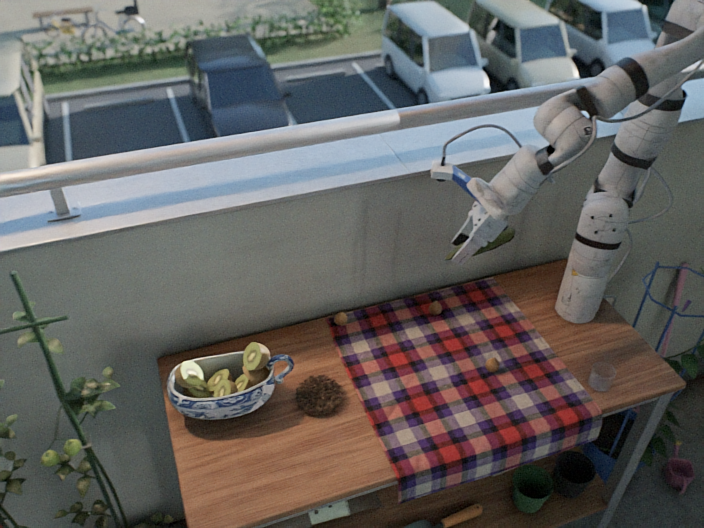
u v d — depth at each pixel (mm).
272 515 1171
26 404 1425
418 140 1487
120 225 1232
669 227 1829
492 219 1184
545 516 1692
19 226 1226
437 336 1508
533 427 1318
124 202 1289
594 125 1059
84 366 1416
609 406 1362
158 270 1329
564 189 1591
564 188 1589
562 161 1094
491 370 1415
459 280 1662
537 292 1627
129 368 1463
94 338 1379
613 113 1086
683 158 1671
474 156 1436
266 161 1411
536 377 1418
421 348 1479
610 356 1468
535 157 1113
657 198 1733
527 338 1506
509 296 1615
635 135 1248
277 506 1184
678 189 1740
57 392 1147
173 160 1253
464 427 1317
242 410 1287
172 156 1250
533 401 1369
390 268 1552
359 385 1396
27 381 1387
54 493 1630
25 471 1548
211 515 1169
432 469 1250
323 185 1342
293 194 1317
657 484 2080
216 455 1263
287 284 1472
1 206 1275
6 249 1176
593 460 2021
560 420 1332
